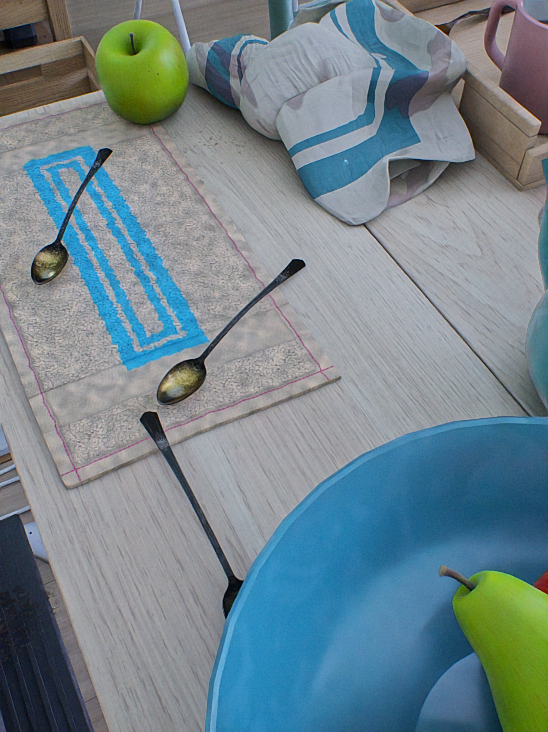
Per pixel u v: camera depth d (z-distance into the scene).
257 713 0.323
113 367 0.500
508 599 0.279
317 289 0.551
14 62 1.673
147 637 0.397
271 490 0.450
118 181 0.617
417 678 0.375
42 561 1.201
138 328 0.521
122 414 0.477
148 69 0.606
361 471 0.373
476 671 0.380
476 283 0.557
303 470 0.459
